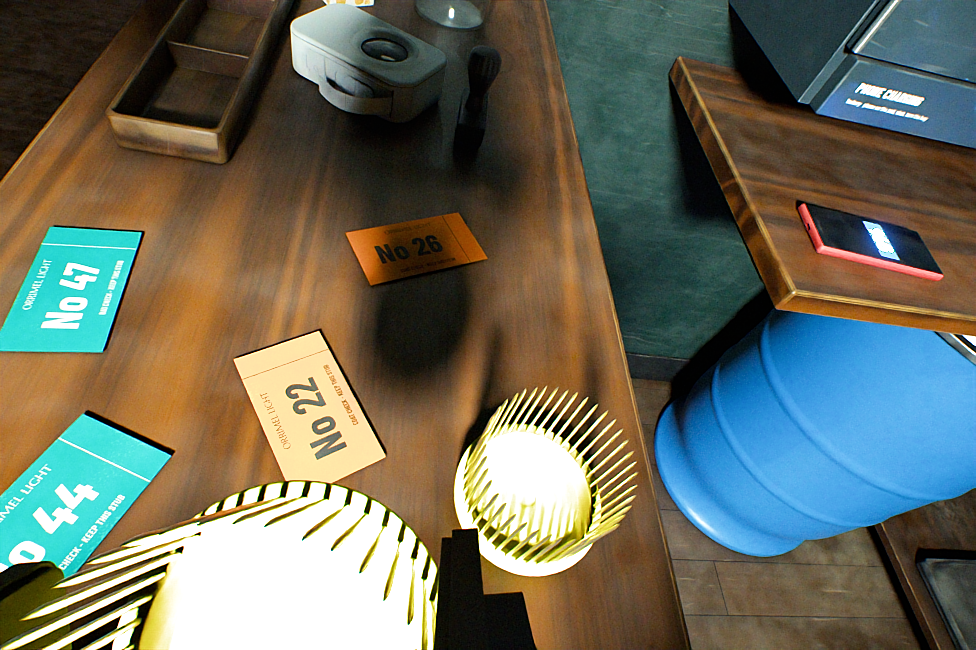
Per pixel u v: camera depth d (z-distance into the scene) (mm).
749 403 1072
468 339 339
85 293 298
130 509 242
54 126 369
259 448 270
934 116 566
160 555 126
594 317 375
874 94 544
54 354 276
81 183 345
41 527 229
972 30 494
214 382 286
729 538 1273
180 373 285
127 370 279
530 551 233
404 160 431
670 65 788
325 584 133
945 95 547
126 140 363
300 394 290
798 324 978
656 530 291
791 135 700
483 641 66
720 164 643
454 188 424
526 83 547
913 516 1317
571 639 250
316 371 300
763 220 567
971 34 497
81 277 303
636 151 911
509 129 491
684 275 1178
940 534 1303
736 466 1126
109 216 335
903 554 1247
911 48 506
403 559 130
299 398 289
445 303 353
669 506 1323
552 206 438
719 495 1201
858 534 1395
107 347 284
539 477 287
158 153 373
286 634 130
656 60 782
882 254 558
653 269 1160
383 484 274
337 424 285
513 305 365
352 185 400
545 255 401
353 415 290
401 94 434
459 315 349
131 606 115
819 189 632
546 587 261
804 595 1264
